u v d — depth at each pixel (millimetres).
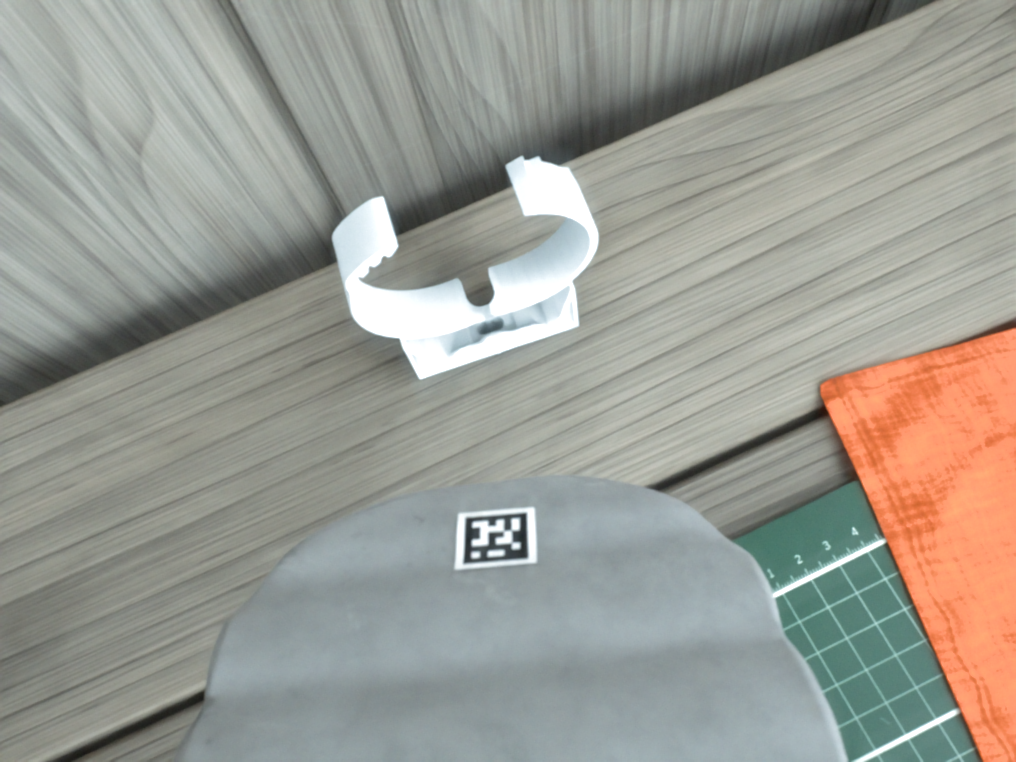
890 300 290
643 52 334
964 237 295
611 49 325
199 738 116
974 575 250
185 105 266
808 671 115
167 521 290
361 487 286
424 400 295
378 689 121
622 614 128
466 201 372
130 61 245
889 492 262
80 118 255
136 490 295
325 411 298
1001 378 272
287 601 139
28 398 314
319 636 130
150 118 265
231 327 315
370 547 149
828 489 269
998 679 240
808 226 303
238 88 268
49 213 282
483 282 310
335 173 311
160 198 296
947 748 236
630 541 144
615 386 289
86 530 292
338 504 285
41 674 275
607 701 113
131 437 303
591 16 305
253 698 123
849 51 329
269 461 294
